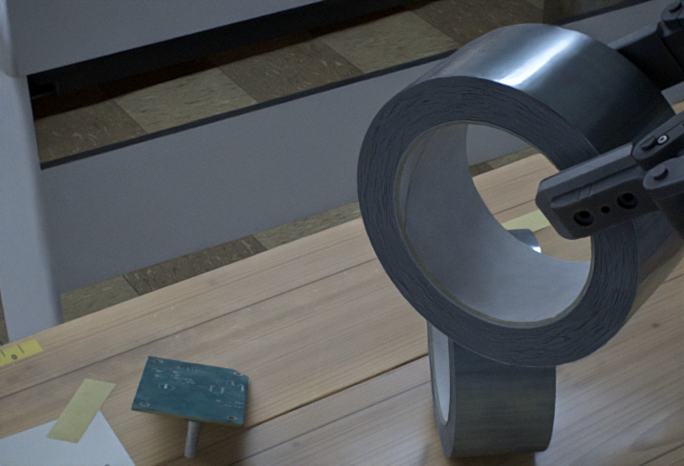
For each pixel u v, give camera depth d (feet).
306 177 6.314
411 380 2.779
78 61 5.479
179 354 2.852
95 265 6.015
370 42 10.324
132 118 9.533
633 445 2.627
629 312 1.699
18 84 5.466
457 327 1.860
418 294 1.873
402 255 1.859
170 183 6.002
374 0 6.046
